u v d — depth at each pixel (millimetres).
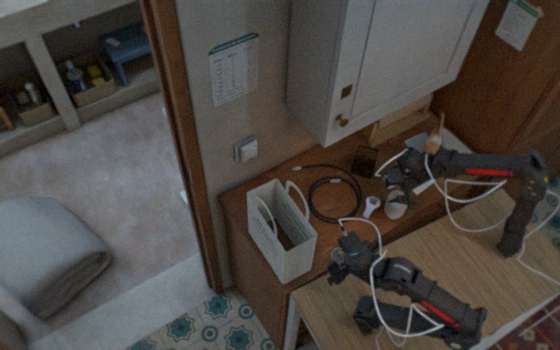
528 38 1527
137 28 3036
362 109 1473
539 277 1607
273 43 1368
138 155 2917
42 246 2239
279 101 1582
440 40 1439
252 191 1514
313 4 1197
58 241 2282
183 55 1220
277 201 1637
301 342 2345
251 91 1465
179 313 2399
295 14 1291
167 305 2419
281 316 1848
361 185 1822
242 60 1345
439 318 1281
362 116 1499
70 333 2324
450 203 2010
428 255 1637
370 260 1179
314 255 1658
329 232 1708
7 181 2783
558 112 1795
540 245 1673
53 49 2991
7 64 2888
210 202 1791
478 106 1837
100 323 2356
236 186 1812
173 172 2859
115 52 2911
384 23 1218
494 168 1361
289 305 1643
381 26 1220
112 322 2362
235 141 1603
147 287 2466
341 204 1773
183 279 2498
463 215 1728
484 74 1743
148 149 2945
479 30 1674
